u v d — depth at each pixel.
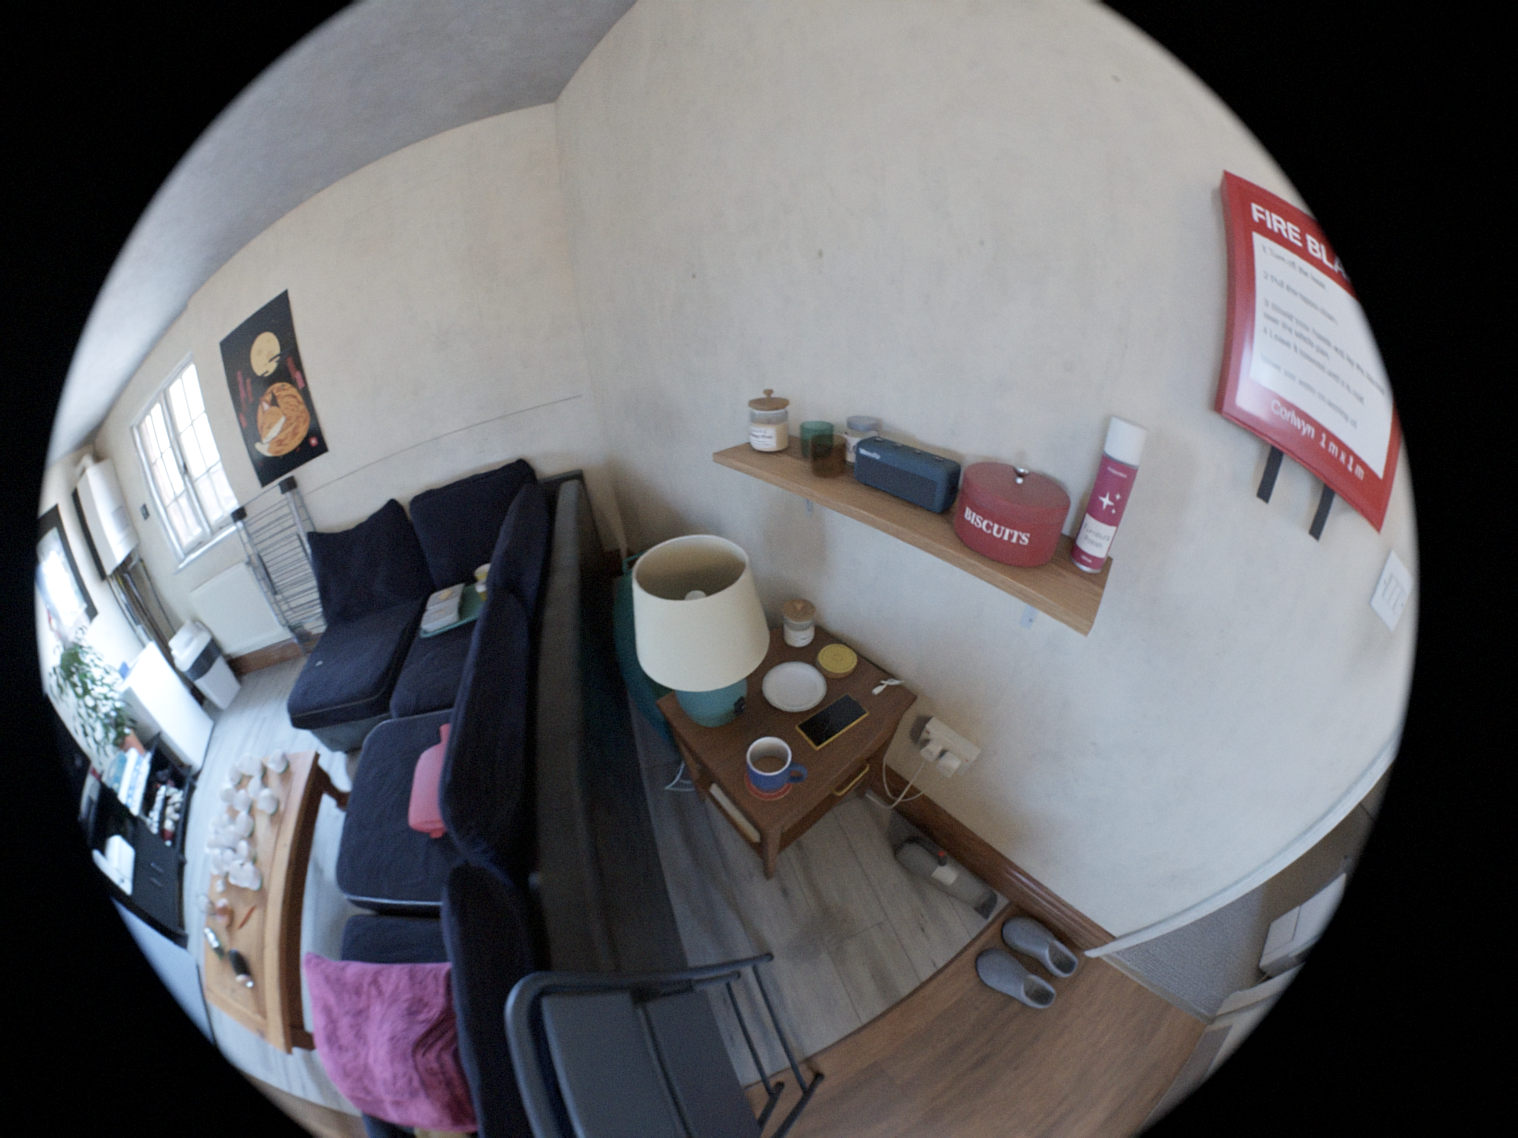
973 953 0.698
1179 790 0.362
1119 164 0.143
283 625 1.529
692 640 0.612
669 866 1.051
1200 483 0.273
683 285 0.915
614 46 0.483
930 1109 0.326
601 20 0.366
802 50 0.296
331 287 0.956
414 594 1.566
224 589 1.329
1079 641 0.510
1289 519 0.157
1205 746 0.317
